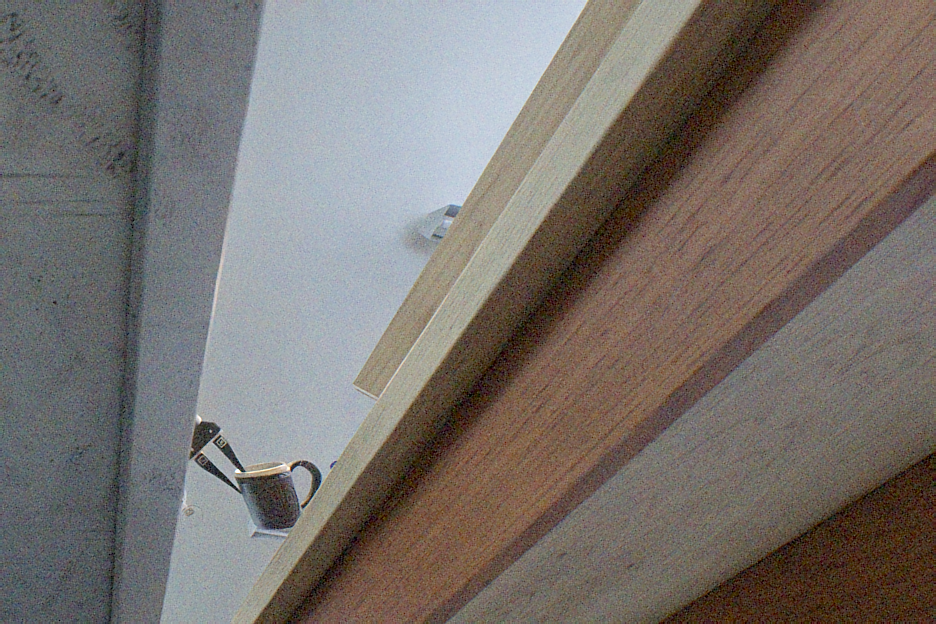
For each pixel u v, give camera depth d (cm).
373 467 32.0
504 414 25.9
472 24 143.4
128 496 19.3
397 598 30.9
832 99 16.3
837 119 16.1
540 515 23.2
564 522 35.1
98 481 23.7
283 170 166.5
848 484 32.8
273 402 223.8
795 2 17.6
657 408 19.5
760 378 27.9
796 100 17.1
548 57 148.0
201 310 14.6
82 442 22.2
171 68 11.1
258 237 179.8
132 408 16.9
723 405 29.0
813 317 25.6
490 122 158.0
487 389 27.2
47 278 17.7
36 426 21.7
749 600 37.7
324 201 172.4
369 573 33.8
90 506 24.7
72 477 23.5
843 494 33.4
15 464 23.0
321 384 217.9
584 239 23.3
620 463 21.2
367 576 33.9
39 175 15.6
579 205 22.4
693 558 37.5
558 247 23.5
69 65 13.9
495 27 143.8
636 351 20.5
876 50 15.5
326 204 173.0
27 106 14.5
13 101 14.5
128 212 16.3
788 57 17.5
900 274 24.2
